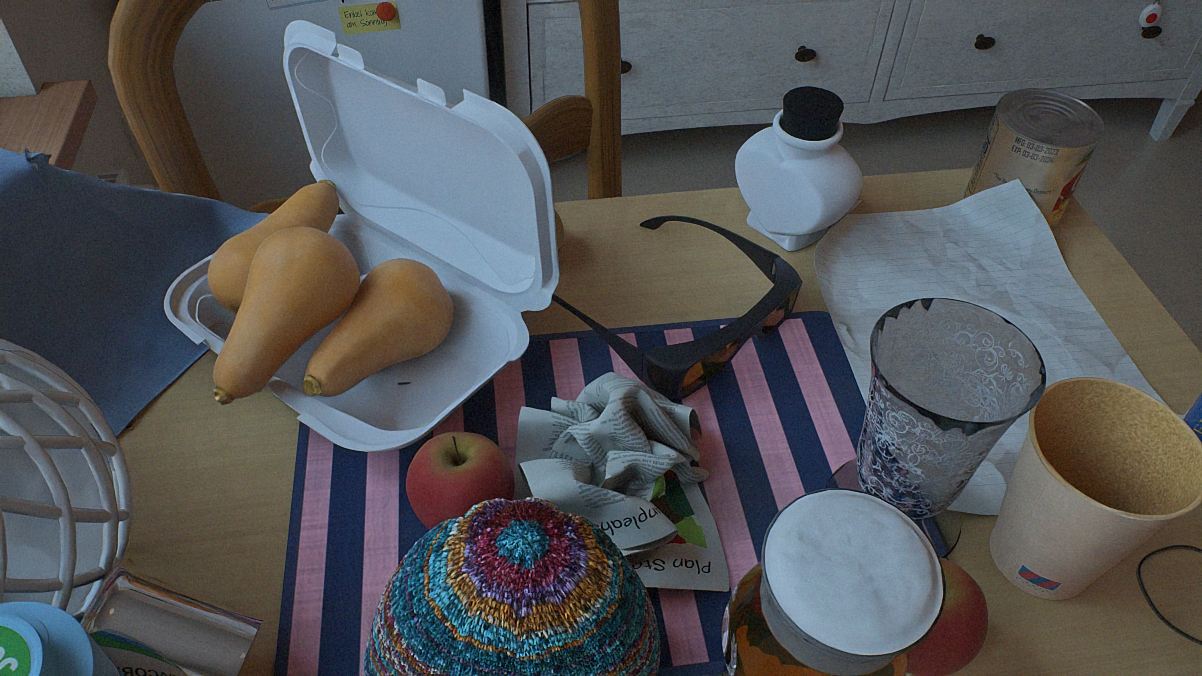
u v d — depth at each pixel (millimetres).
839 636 354
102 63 1464
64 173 611
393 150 655
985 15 1845
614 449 563
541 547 422
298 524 561
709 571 538
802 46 1824
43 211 600
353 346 577
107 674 377
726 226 768
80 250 633
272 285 562
